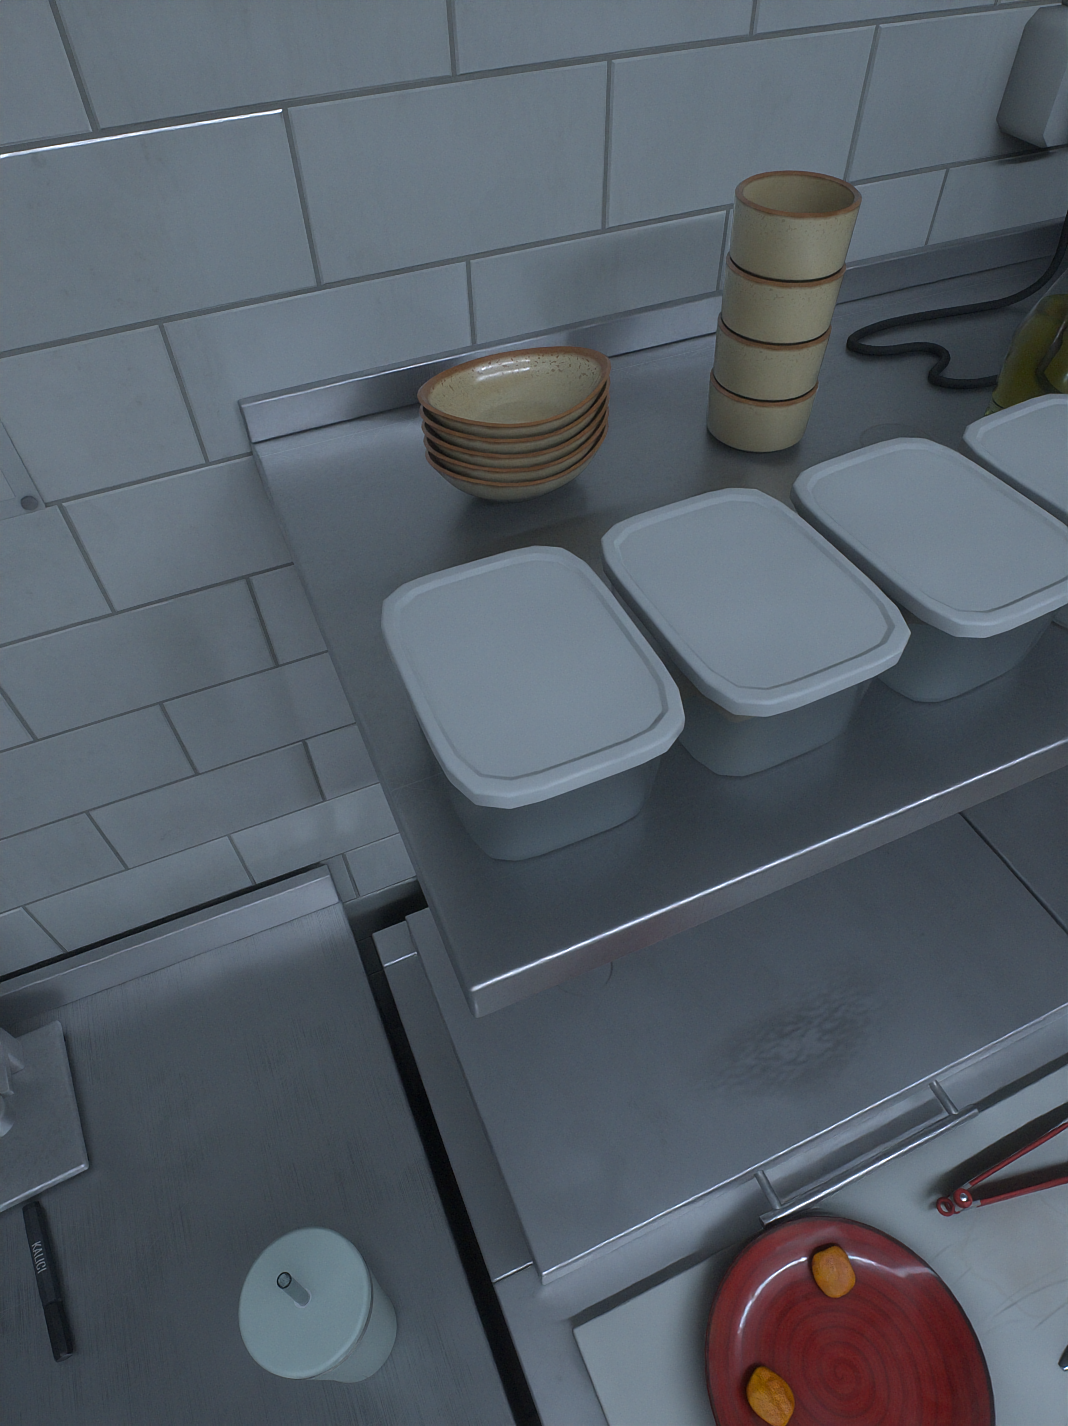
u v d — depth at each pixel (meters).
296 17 0.460
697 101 0.574
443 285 0.595
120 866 0.871
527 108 0.537
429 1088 0.897
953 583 0.407
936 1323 0.732
